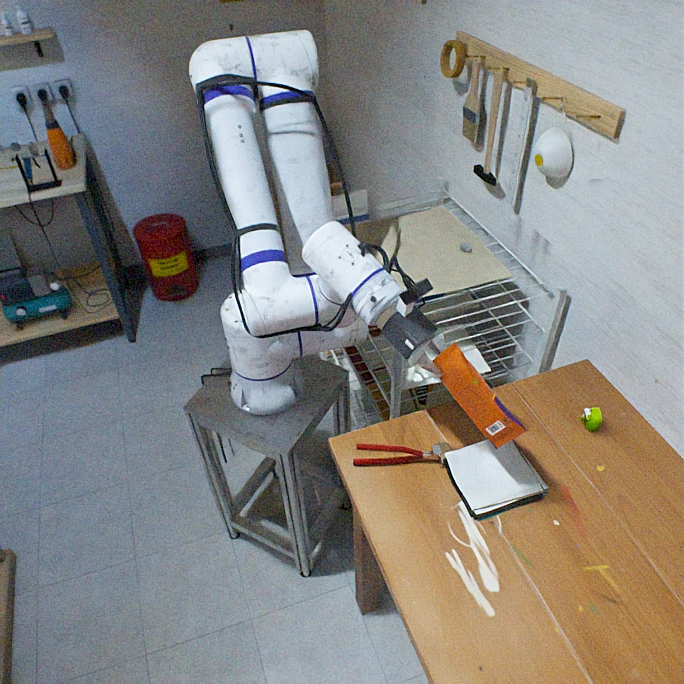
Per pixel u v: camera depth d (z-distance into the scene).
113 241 2.839
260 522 1.979
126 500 2.059
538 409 1.288
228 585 1.811
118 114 2.557
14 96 2.324
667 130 1.011
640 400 1.263
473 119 1.548
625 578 0.986
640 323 1.205
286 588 1.799
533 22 1.275
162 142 2.708
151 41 2.411
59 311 2.558
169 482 2.113
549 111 1.309
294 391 1.484
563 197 1.344
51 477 2.142
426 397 1.668
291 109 1.247
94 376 2.547
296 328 1.180
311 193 1.291
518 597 0.971
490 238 1.716
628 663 0.880
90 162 2.649
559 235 1.396
